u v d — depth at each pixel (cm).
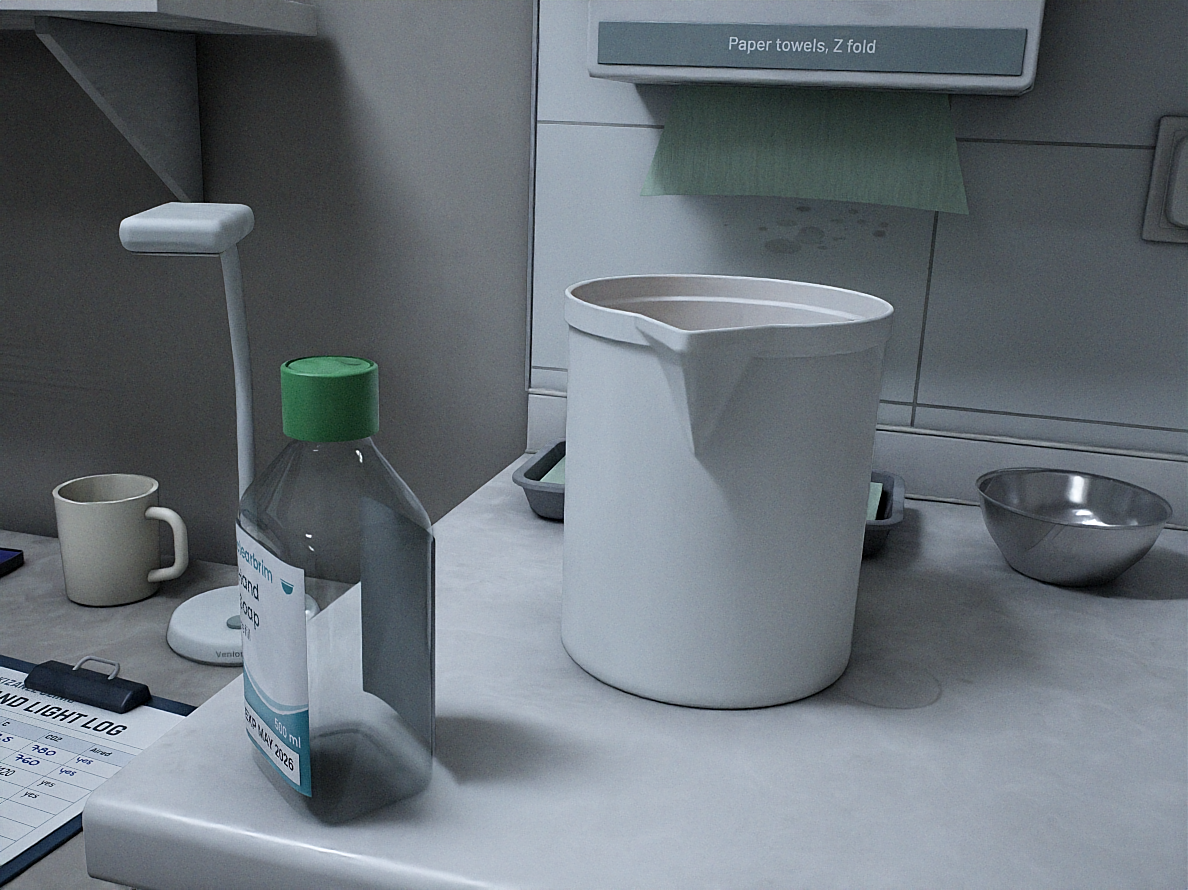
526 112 89.5
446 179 92.6
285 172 96.3
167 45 92.0
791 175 77.6
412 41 90.5
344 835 44.3
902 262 83.8
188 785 47.1
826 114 76.7
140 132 90.1
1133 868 44.1
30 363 108.3
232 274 85.4
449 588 67.5
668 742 51.8
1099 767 51.1
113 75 86.4
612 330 51.8
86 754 74.0
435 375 97.2
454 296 94.9
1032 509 78.0
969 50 67.9
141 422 106.6
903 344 85.2
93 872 46.6
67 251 104.1
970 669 59.9
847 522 54.9
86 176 101.6
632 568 54.1
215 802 46.0
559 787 48.0
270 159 96.4
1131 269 79.7
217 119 96.8
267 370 101.5
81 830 66.9
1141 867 44.2
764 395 50.5
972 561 74.9
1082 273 80.6
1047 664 60.8
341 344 98.9
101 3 73.4
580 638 57.8
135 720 78.3
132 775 47.6
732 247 86.8
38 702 80.1
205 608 91.8
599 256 89.8
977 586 70.8
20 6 75.0
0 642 89.5
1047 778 50.0
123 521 94.7
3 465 112.3
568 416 57.2
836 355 51.2
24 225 104.7
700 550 52.6
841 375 51.7
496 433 97.0
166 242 65.6
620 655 55.6
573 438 56.4
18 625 92.4
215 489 106.2
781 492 52.0
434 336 96.3
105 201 101.7
